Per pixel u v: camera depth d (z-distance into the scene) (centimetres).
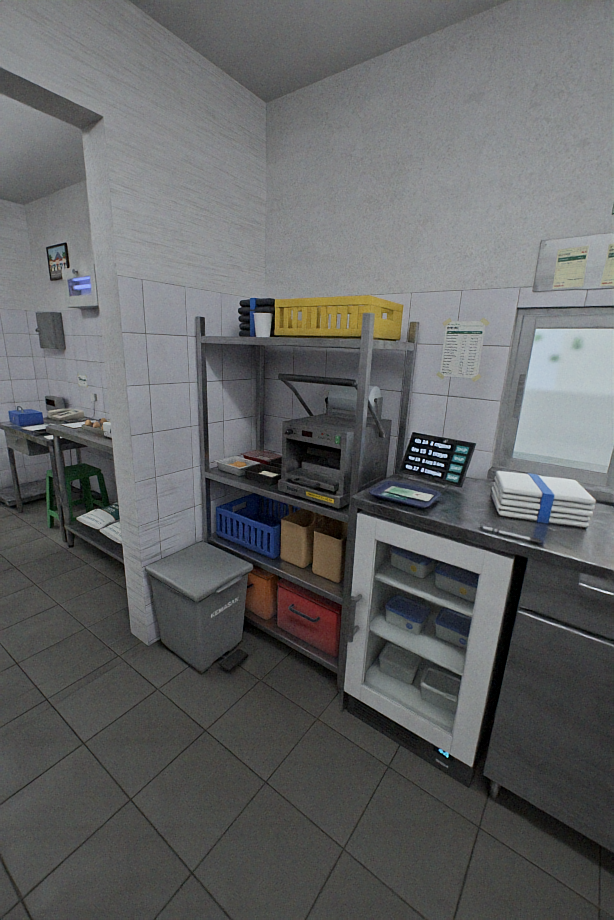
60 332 340.5
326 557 166.6
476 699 120.2
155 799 126.1
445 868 111.8
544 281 135.5
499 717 117.8
